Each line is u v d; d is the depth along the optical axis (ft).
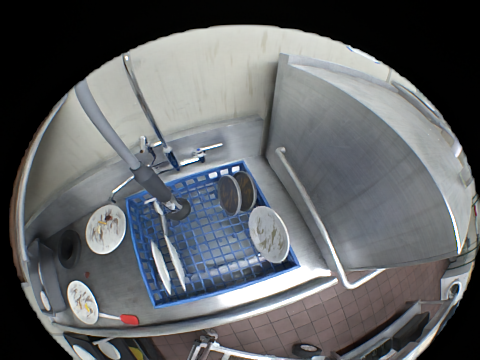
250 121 1.885
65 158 1.250
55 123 0.637
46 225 1.843
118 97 0.970
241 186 2.113
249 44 0.753
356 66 0.975
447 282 3.632
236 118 1.908
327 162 1.341
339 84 0.751
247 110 1.845
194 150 2.097
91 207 2.246
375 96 0.761
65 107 0.547
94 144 1.387
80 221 2.306
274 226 1.752
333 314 4.322
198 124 1.852
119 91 0.897
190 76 1.096
